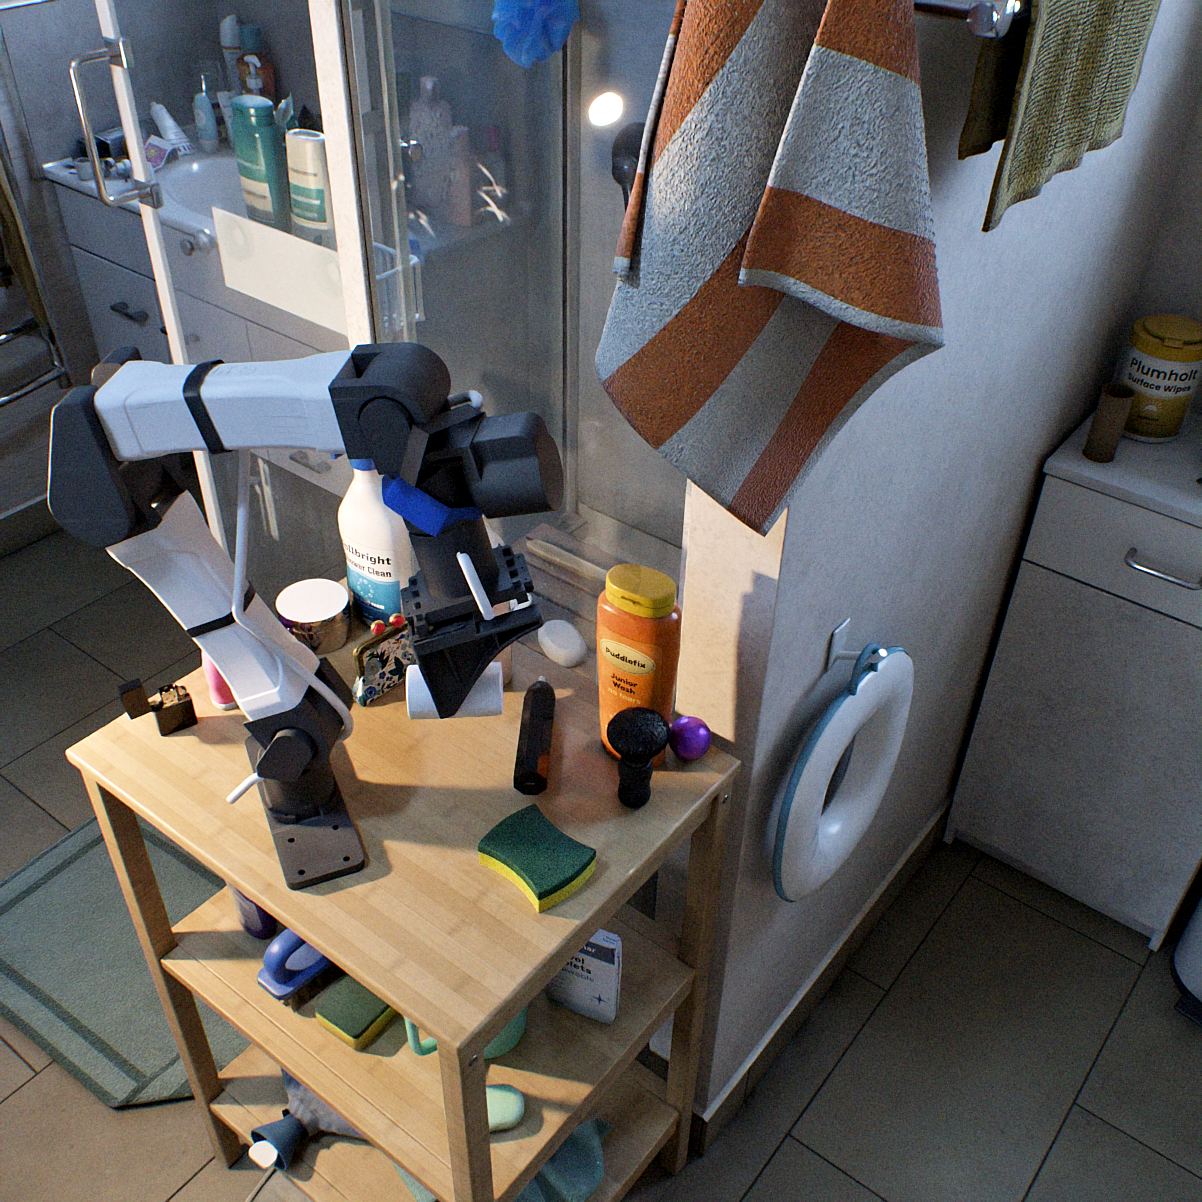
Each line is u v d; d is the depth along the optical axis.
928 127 0.976
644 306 0.879
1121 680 1.779
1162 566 1.654
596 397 2.542
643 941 1.429
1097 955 2.003
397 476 0.883
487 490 0.874
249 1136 1.556
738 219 0.845
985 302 1.254
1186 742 1.763
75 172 2.487
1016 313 1.351
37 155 2.488
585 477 2.682
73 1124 1.741
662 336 0.886
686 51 0.796
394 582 1.315
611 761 1.212
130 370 0.900
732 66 0.791
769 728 1.249
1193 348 1.630
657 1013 1.355
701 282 0.863
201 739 1.224
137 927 1.379
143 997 1.898
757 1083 1.807
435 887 1.085
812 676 1.291
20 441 2.723
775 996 1.723
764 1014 1.714
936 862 2.150
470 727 1.245
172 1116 1.754
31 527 2.821
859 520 1.214
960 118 1.019
